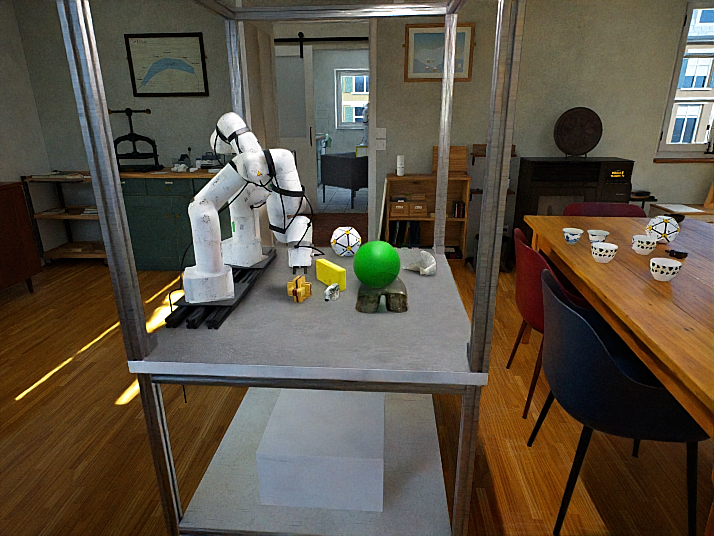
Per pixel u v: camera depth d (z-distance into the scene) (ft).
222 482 4.661
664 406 4.115
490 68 12.239
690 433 4.162
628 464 5.859
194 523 4.199
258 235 11.333
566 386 4.557
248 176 4.265
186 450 6.169
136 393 7.432
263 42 11.527
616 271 5.516
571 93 12.303
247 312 4.422
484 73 12.289
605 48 11.894
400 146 13.071
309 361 3.546
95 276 12.778
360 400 4.938
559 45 11.944
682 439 4.208
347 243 5.897
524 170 12.284
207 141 13.407
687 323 4.169
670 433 4.182
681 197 12.996
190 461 5.974
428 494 4.493
